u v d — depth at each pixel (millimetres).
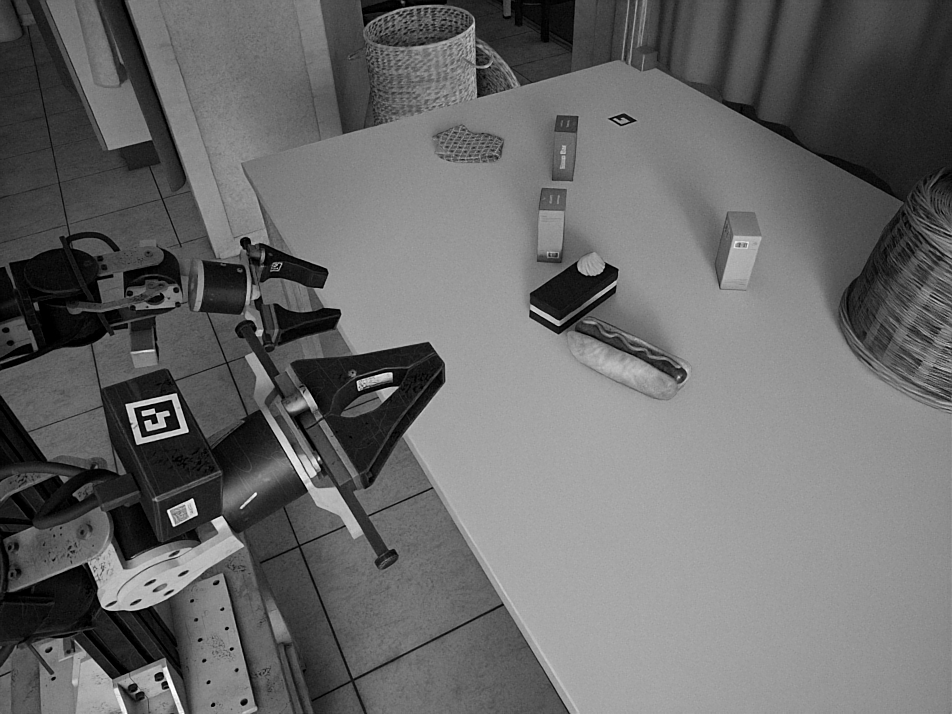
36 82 3473
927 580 675
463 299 999
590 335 875
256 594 987
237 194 2274
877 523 720
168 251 765
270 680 903
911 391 827
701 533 721
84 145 2984
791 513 733
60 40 2444
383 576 1523
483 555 714
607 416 836
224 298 774
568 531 729
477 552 725
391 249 1091
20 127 3131
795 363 883
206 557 390
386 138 1343
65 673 911
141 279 728
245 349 2048
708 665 628
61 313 698
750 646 638
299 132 2241
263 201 1216
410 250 1087
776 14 1236
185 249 2415
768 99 1302
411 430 834
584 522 736
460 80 2380
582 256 960
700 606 667
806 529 719
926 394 817
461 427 834
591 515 742
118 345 2085
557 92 1450
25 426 1875
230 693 884
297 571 1540
